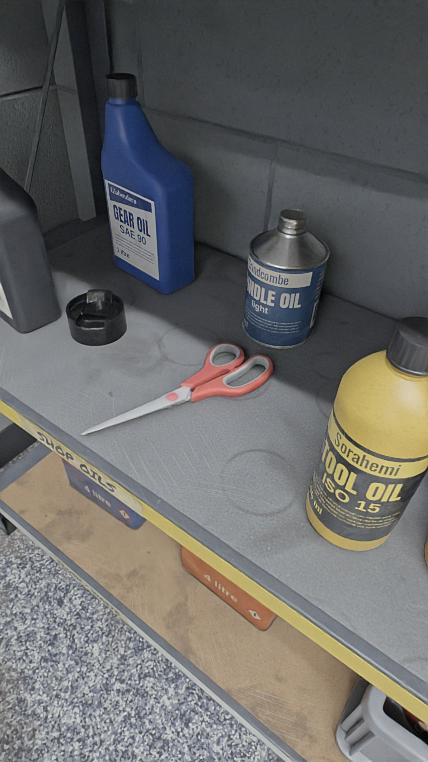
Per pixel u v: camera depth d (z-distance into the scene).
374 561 0.368
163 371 0.518
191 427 0.462
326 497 0.349
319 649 0.673
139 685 0.740
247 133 0.607
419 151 0.497
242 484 0.416
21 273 0.511
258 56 0.542
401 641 0.327
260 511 0.397
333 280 0.646
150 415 0.472
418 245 0.551
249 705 0.623
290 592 0.352
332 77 0.508
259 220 0.664
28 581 0.852
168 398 0.476
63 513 0.817
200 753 0.682
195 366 0.526
